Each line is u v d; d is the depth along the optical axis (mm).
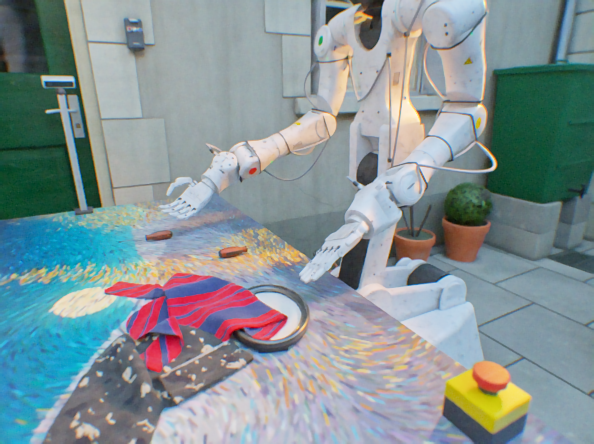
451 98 999
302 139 1269
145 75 1636
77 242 1092
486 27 2498
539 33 2773
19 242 1097
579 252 2737
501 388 436
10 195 1772
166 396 521
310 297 779
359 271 1198
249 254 995
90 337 657
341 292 798
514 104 2541
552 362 1621
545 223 2528
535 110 2431
